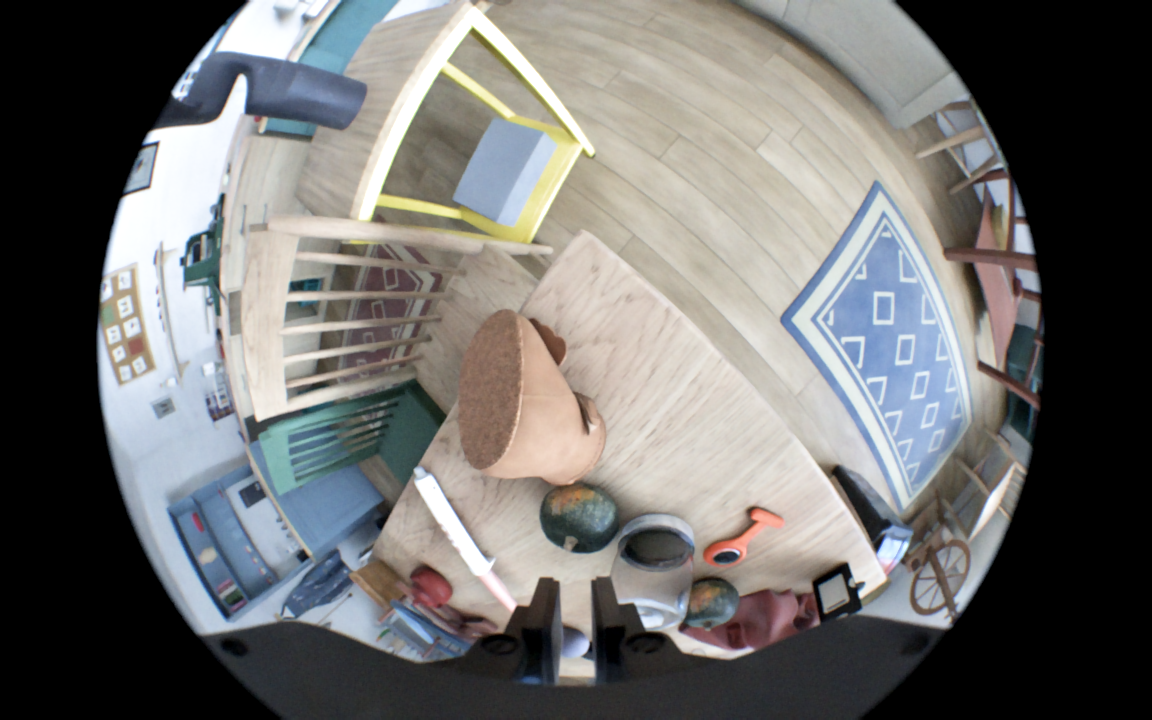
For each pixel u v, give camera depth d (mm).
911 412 600
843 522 171
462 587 413
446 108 954
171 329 538
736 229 763
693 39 590
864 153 496
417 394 751
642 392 214
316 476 624
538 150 675
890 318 603
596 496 220
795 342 772
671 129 740
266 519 1136
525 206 808
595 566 277
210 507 698
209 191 491
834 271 667
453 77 480
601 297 207
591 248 201
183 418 756
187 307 653
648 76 700
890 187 484
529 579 326
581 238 202
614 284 202
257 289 221
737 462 200
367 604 1282
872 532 407
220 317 754
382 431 822
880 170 484
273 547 1023
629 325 206
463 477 305
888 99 272
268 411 327
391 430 798
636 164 810
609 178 849
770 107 596
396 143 301
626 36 661
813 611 163
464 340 610
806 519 186
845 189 579
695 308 864
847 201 589
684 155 753
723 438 200
